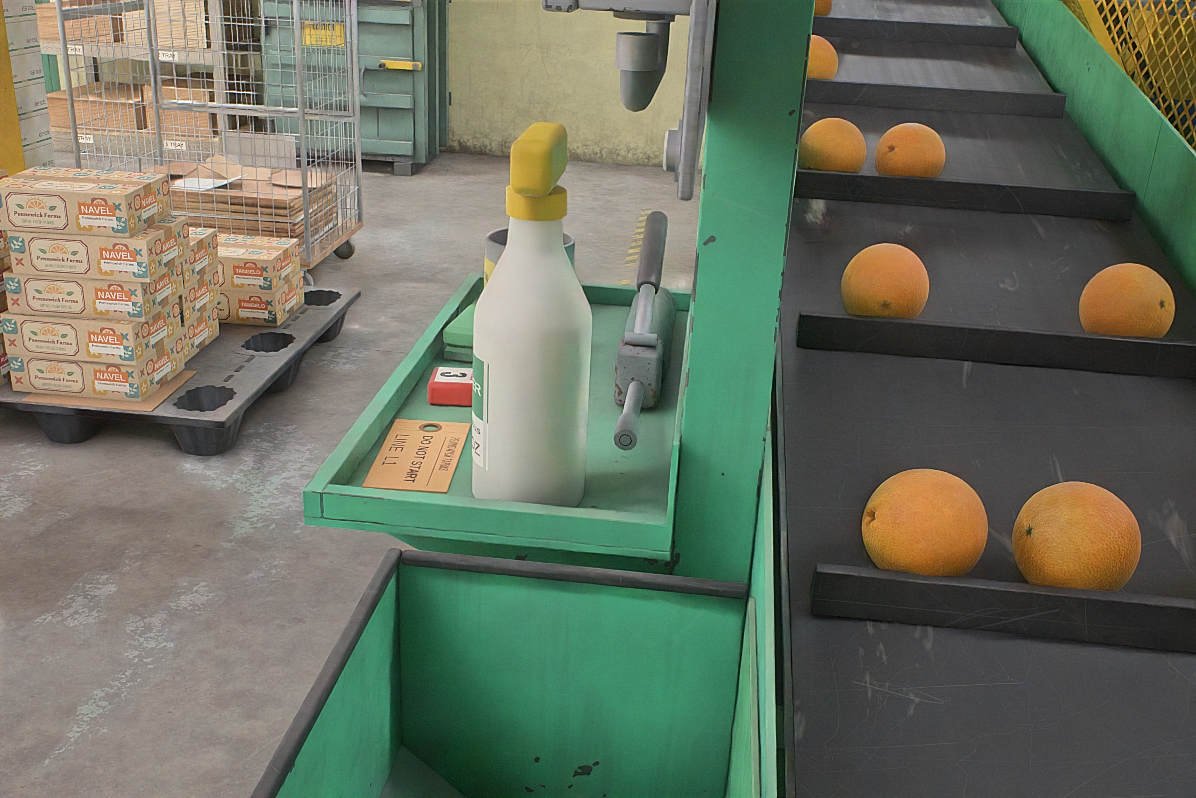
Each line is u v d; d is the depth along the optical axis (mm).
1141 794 594
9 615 2433
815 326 964
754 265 634
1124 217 1212
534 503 711
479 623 676
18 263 3016
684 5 692
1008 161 1353
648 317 885
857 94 1503
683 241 5568
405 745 715
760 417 667
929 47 1748
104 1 6985
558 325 672
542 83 7140
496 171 6884
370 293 4586
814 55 1498
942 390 921
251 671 2294
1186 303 1059
